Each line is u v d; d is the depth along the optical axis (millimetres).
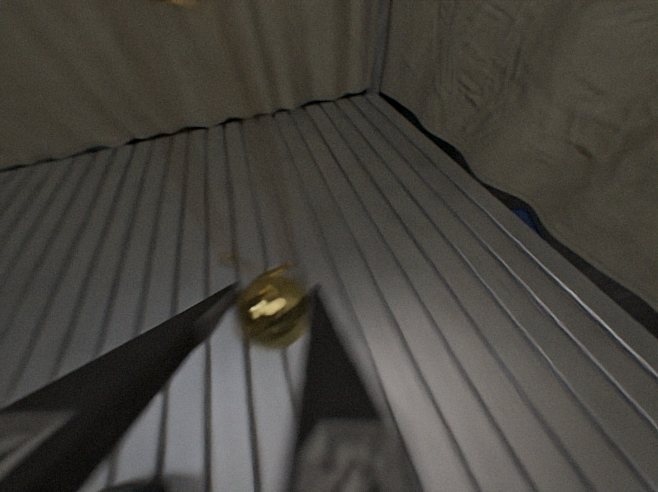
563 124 308
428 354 267
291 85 616
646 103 242
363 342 291
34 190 509
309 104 1427
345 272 338
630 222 269
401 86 617
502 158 386
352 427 50
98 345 302
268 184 470
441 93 480
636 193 257
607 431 219
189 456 227
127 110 558
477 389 245
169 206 449
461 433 225
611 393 236
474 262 334
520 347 266
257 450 236
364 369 69
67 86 486
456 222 380
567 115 300
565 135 313
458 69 428
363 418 52
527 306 293
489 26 357
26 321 324
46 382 276
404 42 554
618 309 284
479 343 271
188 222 420
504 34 344
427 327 285
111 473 228
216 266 359
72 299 340
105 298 338
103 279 358
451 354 273
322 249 366
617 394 242
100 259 381
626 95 256
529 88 318
